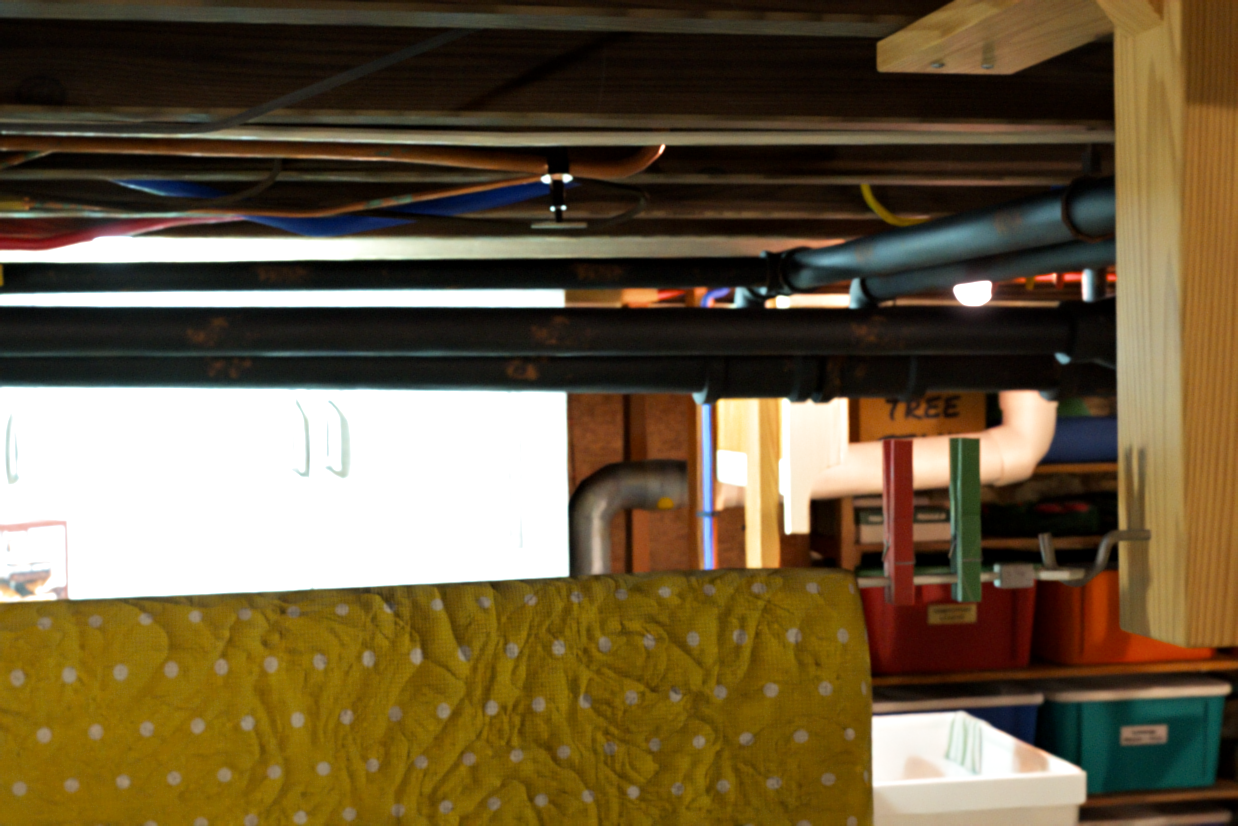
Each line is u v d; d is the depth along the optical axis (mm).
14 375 2391
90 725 734
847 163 1930
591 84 1449
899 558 819
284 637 757
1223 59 818
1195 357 818
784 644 793
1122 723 5654
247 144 1600
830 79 1487
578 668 774
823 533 5802
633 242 3177
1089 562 5600
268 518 3358
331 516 3371
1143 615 856
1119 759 5665
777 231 2786
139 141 1581
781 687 789
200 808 743
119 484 3297
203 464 3325
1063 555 5821
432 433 3406
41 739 730
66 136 1570
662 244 3187
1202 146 817
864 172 1933
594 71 1449
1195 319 817
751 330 2238
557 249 3151
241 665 750
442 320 2167
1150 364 845
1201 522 820
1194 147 816
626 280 2351
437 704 761
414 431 3399
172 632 750
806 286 2345
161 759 739
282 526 3354
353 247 3083
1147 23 837
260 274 2259
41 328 2076
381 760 755
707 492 3678
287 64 1403
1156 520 842
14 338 2072
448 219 1859
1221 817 5709
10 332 2070
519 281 2324
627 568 4051
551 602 783
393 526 3394
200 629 752
